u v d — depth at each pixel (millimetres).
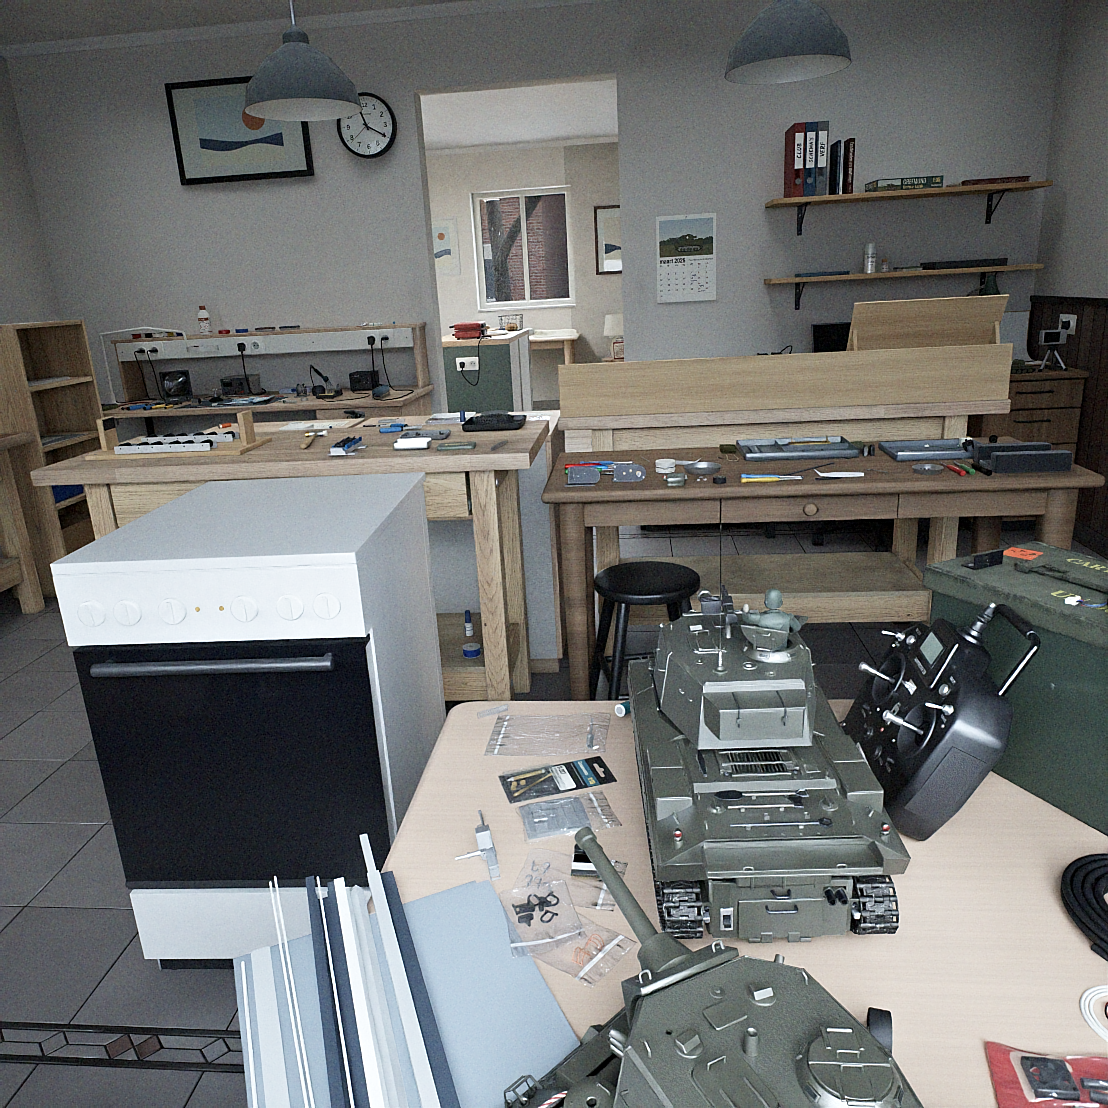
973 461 2167
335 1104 535
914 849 747
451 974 635
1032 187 3974
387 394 4358
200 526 1568
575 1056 509
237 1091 1415
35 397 4121
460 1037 581
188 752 1478
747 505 2123
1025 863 722
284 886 1550
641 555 4040
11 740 2628
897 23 4020
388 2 4081
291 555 1361
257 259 4629
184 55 4364
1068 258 3950
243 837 1524
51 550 3862
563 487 2150
